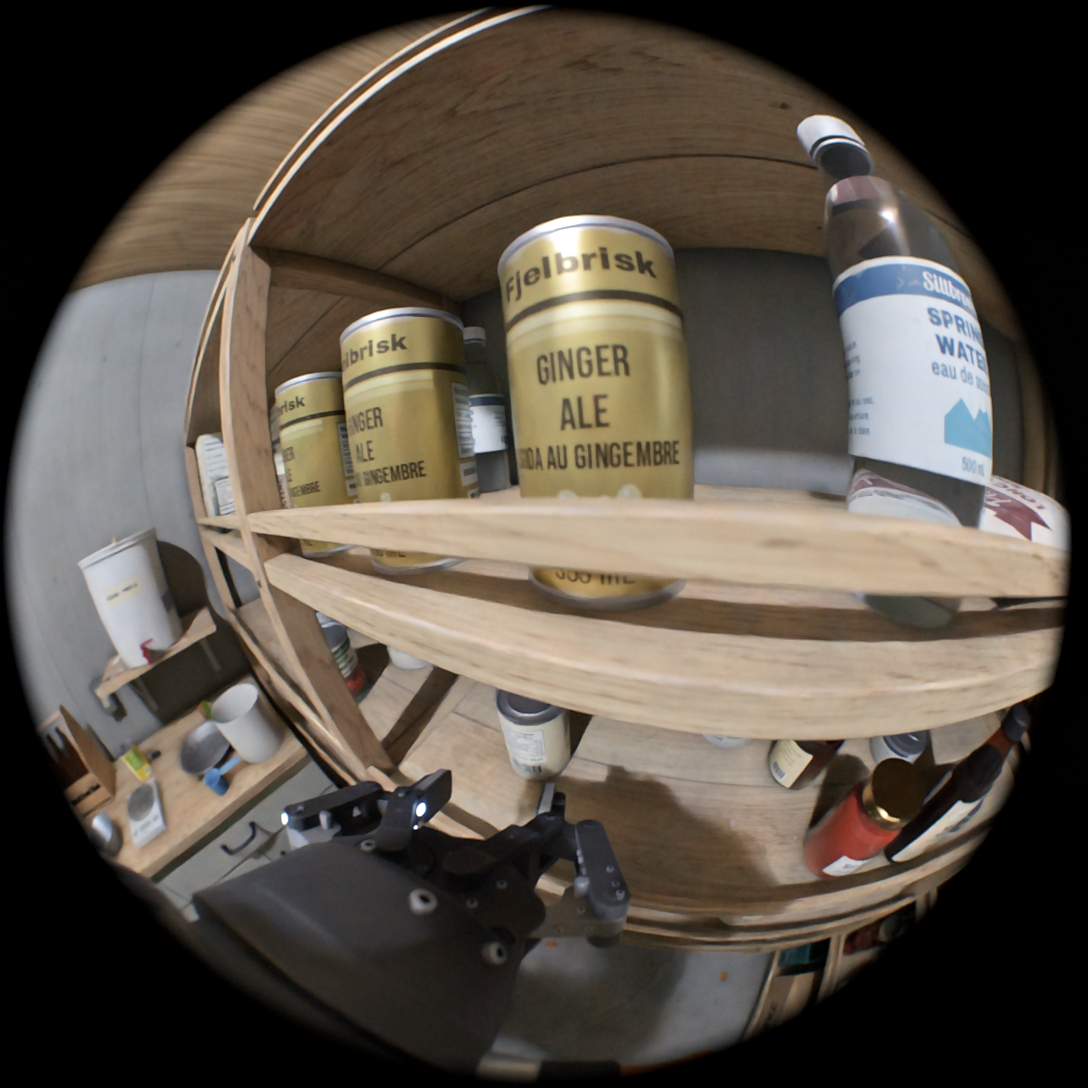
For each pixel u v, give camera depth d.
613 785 0.279
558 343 0.074
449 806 0.264
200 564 0.632
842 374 0.197
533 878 0.081
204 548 0.627
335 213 0.118
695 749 0.301
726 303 0.234
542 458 0.090
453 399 0.131
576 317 0.069
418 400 0.119
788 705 0.051
